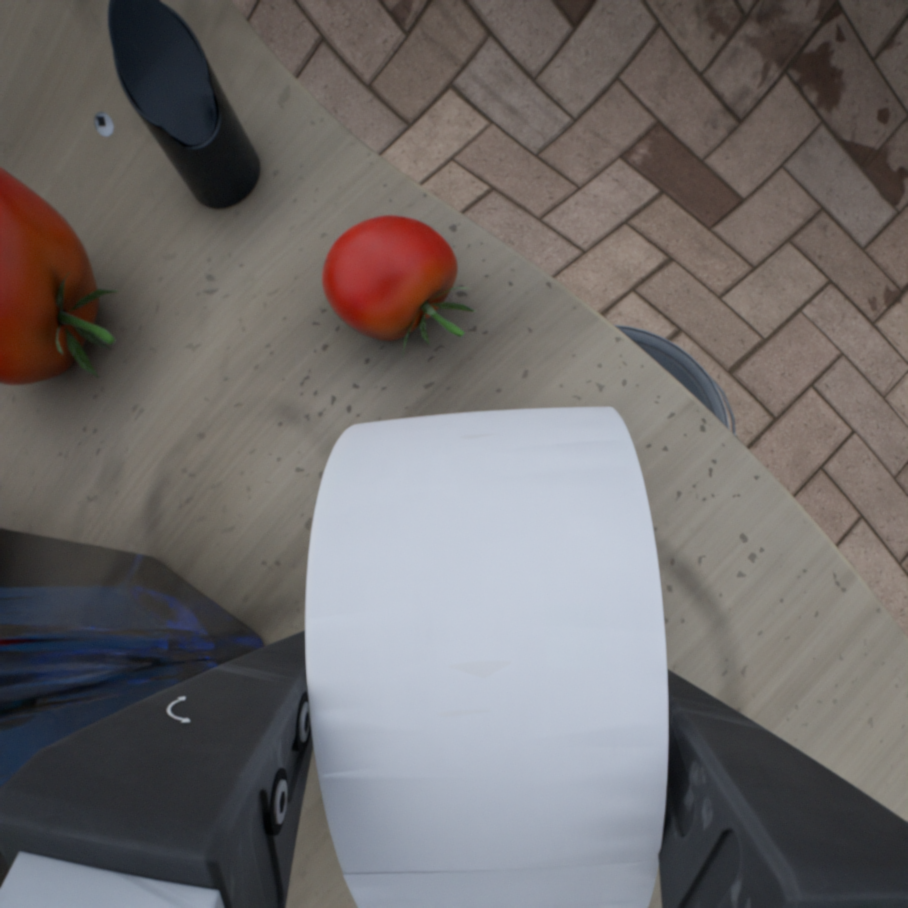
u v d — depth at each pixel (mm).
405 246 138
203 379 179
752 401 942
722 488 183
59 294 144
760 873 64
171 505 185
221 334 177
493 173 883
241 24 161
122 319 175
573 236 903
